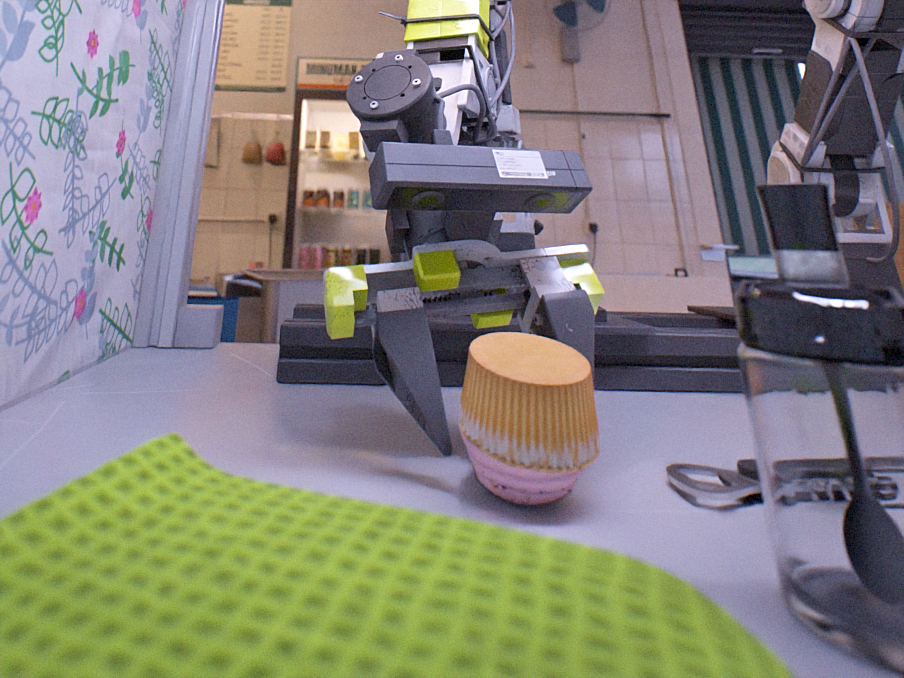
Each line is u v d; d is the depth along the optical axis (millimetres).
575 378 252
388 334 297
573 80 3981
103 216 501
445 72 435
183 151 661
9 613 103
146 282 602
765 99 6384
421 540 132
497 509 245
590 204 3680
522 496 244
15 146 364
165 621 102
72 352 453
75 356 458
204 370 489
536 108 3904
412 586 114
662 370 462
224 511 143
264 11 4126
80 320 465
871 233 574
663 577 125
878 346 177
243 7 4134
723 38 4190
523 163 337
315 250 3053
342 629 101
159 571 117
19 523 127
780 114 6320
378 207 325
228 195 3664
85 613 103
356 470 283
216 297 2901
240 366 508
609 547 216
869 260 532
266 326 1472
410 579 116
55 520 131
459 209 335
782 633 170
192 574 116
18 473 269
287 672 90
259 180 3701
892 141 6224
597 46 4076
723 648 104
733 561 209
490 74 474
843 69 531
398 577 117
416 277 333
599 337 469
